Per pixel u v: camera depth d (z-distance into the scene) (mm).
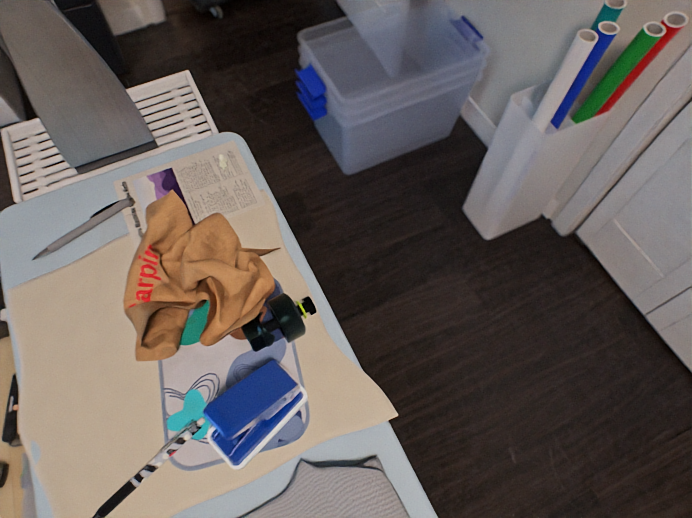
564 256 1608
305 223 1672
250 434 449
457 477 1281
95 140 600
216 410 388
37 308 539
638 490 1265
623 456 1305
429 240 1638
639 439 1326
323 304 543
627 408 1367
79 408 487
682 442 1324
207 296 470
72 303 543
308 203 1713
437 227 1664
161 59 2079
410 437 1329
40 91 516
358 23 2118
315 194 1733
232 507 445
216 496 449
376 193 1735
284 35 2156
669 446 1318
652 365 1428
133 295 511
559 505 1247
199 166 638
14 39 466
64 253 575
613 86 1100
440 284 1557
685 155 1171
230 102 1953
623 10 1137
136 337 520
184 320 518
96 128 586
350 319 1497
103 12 2067
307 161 1806
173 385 496
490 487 1269
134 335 525
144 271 509
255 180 629
